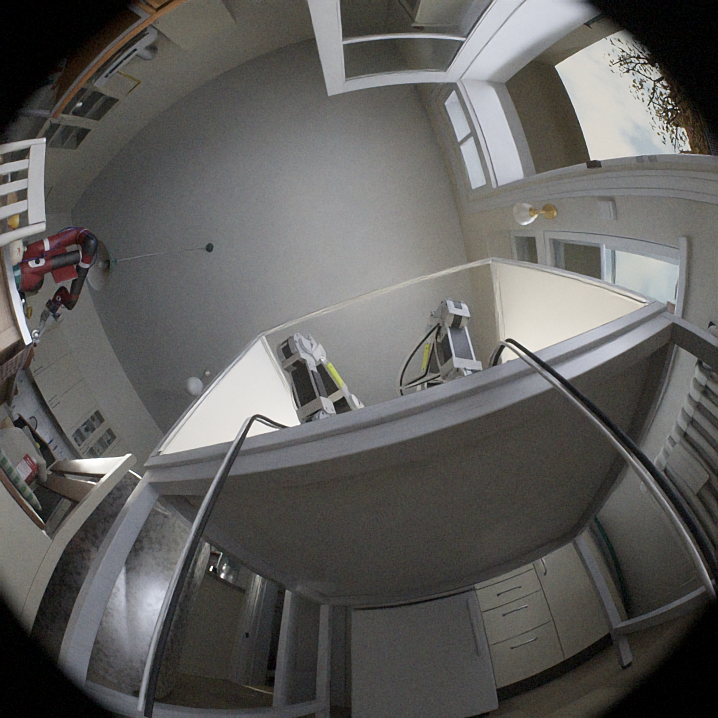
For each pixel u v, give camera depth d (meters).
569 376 0.245
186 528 0.774
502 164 1.253
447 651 0.528
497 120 1.075
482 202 1.565
